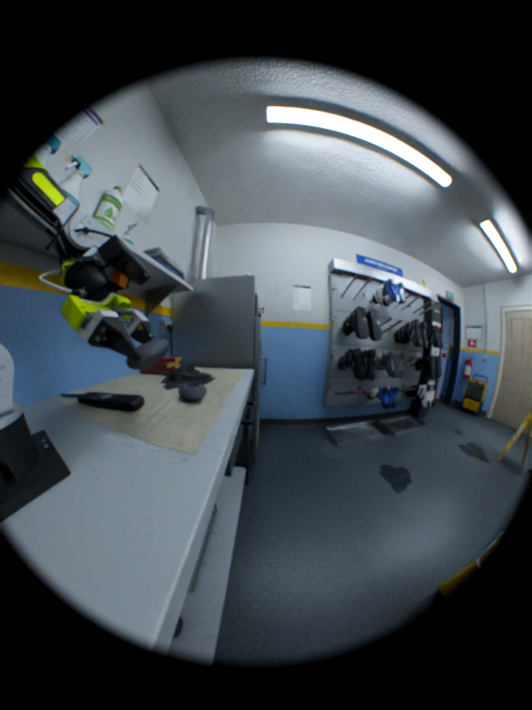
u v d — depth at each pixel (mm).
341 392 1441
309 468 1028
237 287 822
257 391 905
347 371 1531
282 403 1708
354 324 1133
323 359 1603
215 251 1494
